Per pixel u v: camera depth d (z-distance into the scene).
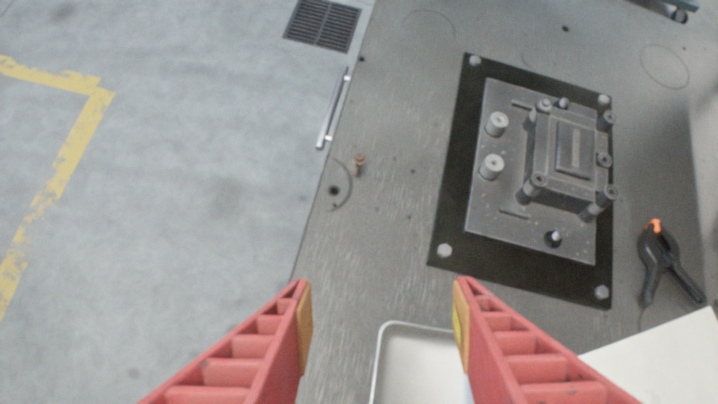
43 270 1.388
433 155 0.625
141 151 1.581
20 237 1.417
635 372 0.540
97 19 1.783
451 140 0.622
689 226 0.630
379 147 0.620
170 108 1.658
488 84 0.657
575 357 0.099
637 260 0.599
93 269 1.409
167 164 1.573
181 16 1.828
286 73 1.770
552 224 0.582
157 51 1.749
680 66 0.754
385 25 0.705
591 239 0.580
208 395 0.091
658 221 0.603
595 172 0.571
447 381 0.508
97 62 1.703
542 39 0.734
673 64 0.754
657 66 0.746
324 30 1.890
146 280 1.417
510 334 0.112
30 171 1.507
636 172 0.654
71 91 1.643
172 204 1.520
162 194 1.530
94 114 1.615
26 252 1.402
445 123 0.647
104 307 1.370
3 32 1.716
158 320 1.375
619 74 0.726
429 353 0.517
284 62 1.790
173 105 1.664
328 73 1.791
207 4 1.866
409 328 0.512
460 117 0.639
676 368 0.547
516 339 0.111
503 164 0.581
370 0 1.968
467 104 0.649
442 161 0.623
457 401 0.500
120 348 1.331
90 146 1.567
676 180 0.658
